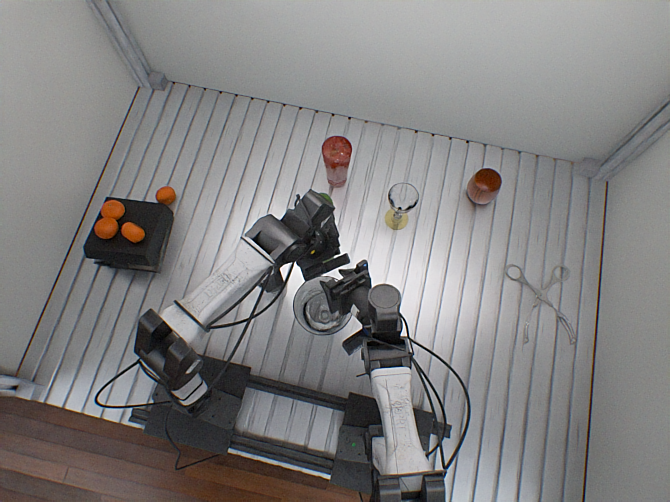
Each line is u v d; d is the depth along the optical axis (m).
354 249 1.256
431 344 1.189
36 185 1.098
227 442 1.081
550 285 1.210
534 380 1.147
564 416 1.122
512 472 1.087
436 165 1.326
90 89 1.209
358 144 1.350
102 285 1.235
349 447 1.065
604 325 1.152
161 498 1.719
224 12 1.107
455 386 1.146
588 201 1.293
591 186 1.300
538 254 1.243
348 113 1.363
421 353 1.171
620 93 1.051
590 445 1.094
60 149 1.150
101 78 1.242
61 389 1.157
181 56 1.300
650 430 0.899
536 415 1.123
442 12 0.963
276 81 1.303
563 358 1.162
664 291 0.951
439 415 1.138
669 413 0.857
